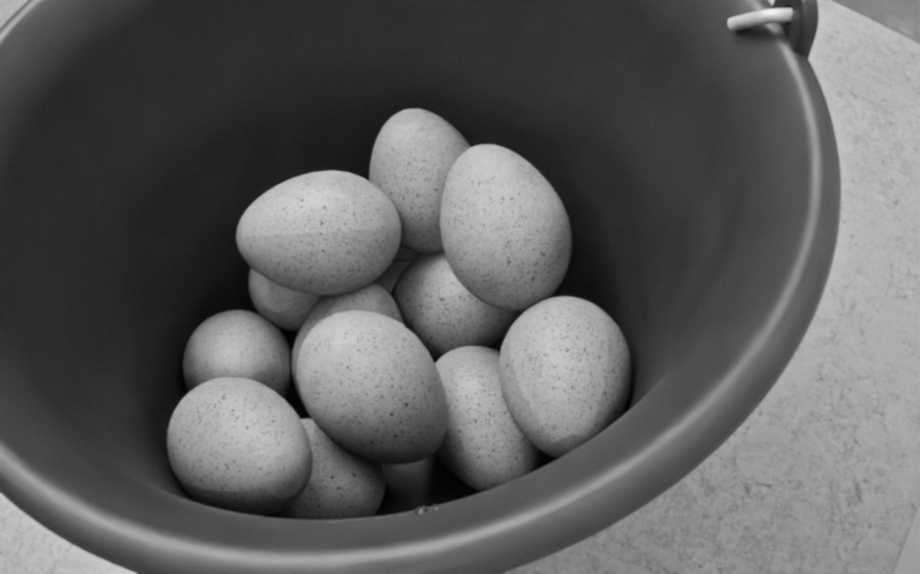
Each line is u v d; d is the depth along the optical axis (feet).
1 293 0.827
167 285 1.332
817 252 0.685
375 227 1.243
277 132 1.396
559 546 0.562
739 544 1.296
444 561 0.548
